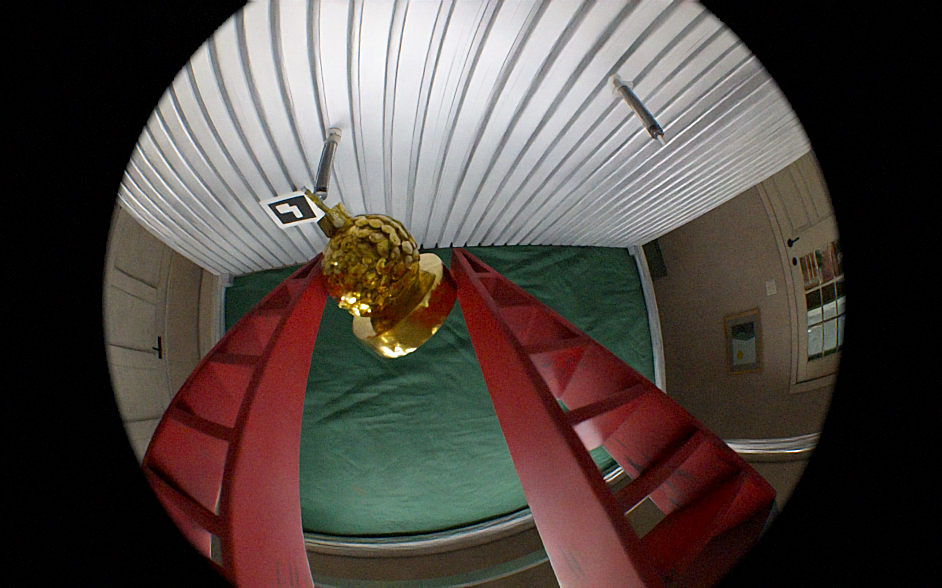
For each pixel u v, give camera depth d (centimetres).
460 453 47.4
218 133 9.7
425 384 49.0
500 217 45.1
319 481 36.9
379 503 39.7
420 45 11.1
